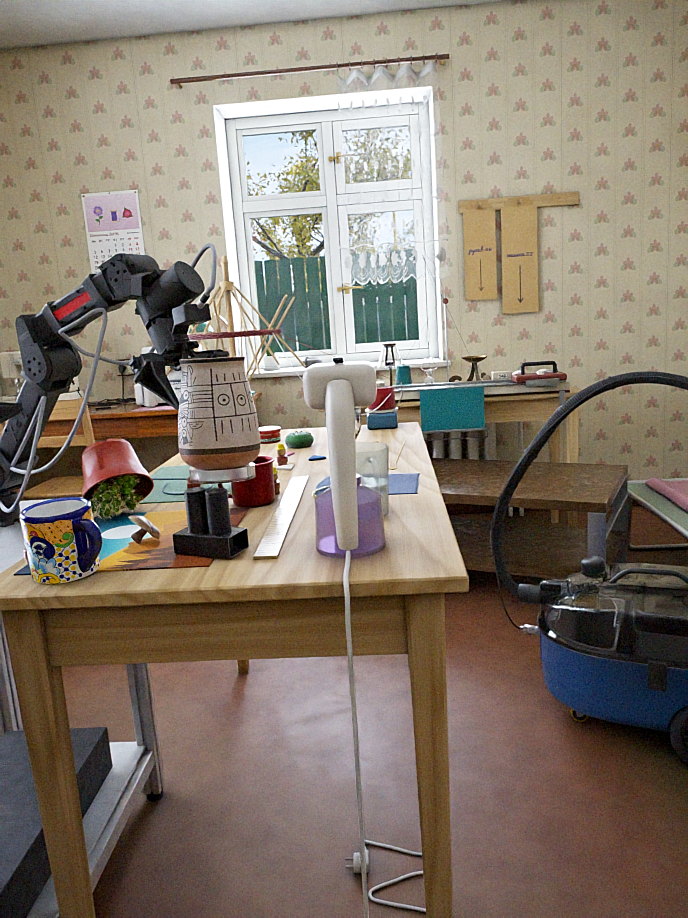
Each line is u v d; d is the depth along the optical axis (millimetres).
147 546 1079
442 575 885
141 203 3659
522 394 3127
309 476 1497
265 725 1971
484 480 2764
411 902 1346
